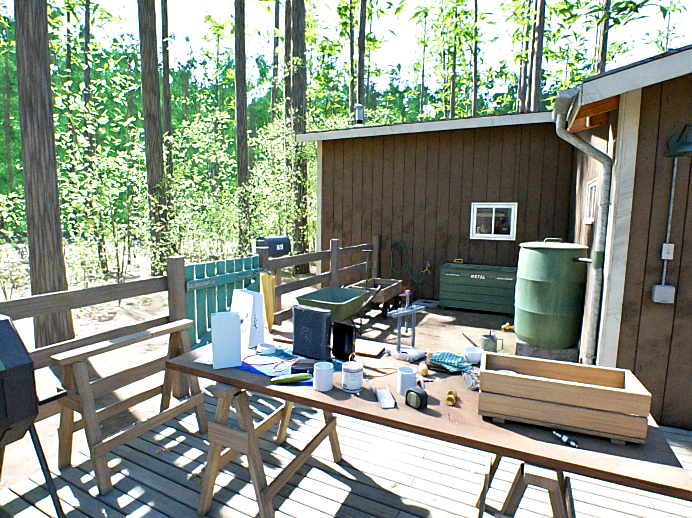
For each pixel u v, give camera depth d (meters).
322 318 1.818
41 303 2.193
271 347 2.004
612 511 1.891
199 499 1.827
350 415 1.400
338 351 1.884
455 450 2.414
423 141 6.505
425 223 6.628
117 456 2.288
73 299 2.356
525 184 5.883
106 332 2.563
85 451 2.326
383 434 2.589
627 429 1.163
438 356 1.821
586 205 4.086
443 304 6.154
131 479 2.091
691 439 2.520
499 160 6.012
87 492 1.983
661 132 2.551
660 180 2.580
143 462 2.240
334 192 7.338
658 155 2.571
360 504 1.943
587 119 3.205
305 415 2.826
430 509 1.913
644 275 2.681
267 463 2.262
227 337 1.739
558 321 3.185
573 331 3.209
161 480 2.090
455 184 6.344
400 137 6.672
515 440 1.203
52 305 2.248
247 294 2.054
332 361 1.856
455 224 6.407
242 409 1.663
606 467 1.067
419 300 6.664
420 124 6.184
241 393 1.677
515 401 1.280
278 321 4.416
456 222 6.397
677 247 2.574
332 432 2.277
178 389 3.049
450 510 1.907
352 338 1.826
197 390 2.577
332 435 2.271
